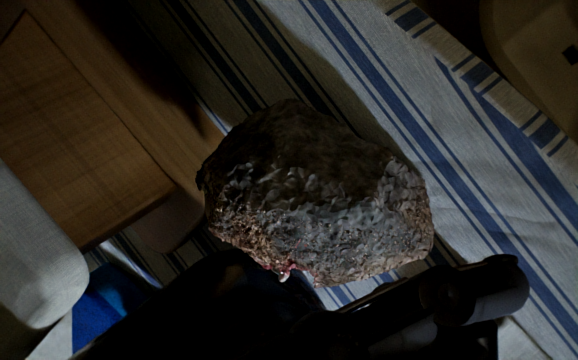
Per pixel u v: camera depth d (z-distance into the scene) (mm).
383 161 289
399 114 300
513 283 186
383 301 178
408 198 291
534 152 276
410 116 297
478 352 188
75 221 341
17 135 347
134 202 360
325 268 290
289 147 284
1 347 326
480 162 288
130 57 357
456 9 1117
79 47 373
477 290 183
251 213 282
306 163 280
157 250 410
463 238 308
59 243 290
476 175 292
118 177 362
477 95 280
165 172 377
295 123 293
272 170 281
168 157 371
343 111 315
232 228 288
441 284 179
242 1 321
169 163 372
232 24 330
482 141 284
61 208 341
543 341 308
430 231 294
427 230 294
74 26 368
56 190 344
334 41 303
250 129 306
